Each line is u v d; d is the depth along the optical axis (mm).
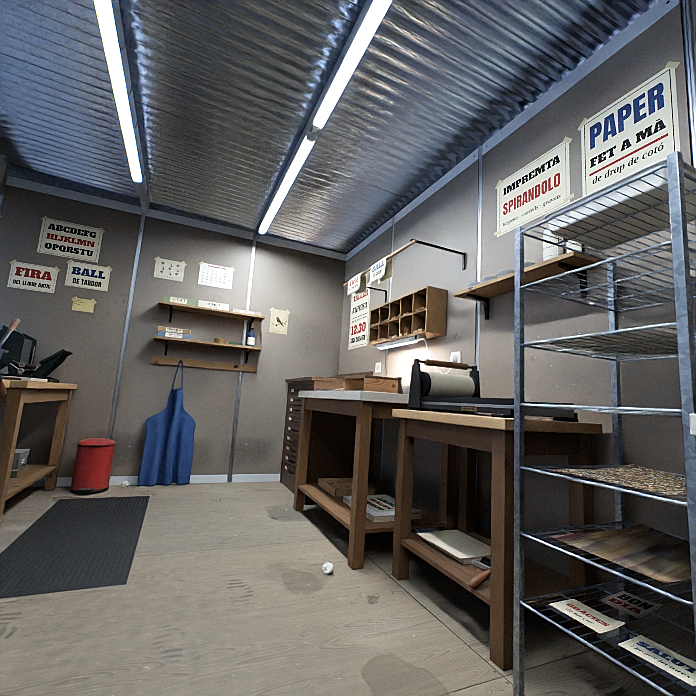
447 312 2463
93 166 3010
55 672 1069
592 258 1534
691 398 799
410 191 2933
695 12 1362
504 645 1203
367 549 2114
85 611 1366
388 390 2045
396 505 1847
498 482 1295
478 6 1568
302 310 3959
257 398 3678
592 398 1537
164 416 3288
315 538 2231
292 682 1090
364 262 3764
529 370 1831
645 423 1353
